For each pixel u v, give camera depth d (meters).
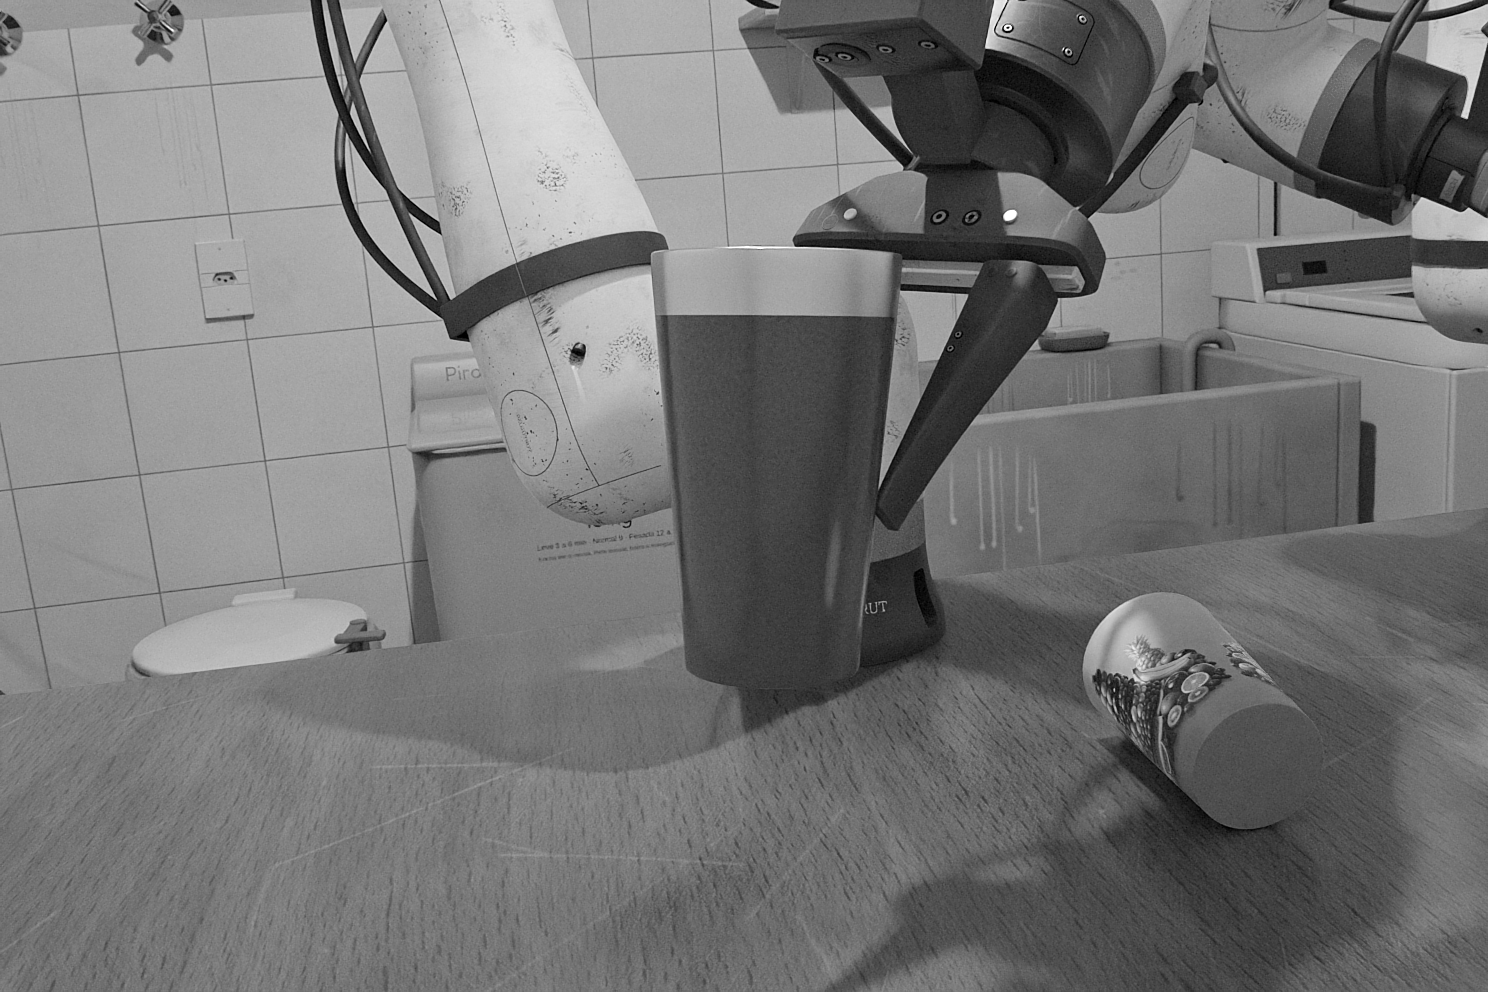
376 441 2.336
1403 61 0.861
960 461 1.914
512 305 0.763
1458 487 1.951
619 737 0.825
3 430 2.210
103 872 0.698
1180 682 0.674
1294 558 1.067
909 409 0.913
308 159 2.225
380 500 2.357
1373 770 0.703
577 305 0.757
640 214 0.794
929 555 1.932
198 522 2.302
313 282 2.265
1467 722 0.749
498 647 1.005
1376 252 2.433
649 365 0.764
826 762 0.768
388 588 2.390
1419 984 0.522
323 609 2.142
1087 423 1.941
